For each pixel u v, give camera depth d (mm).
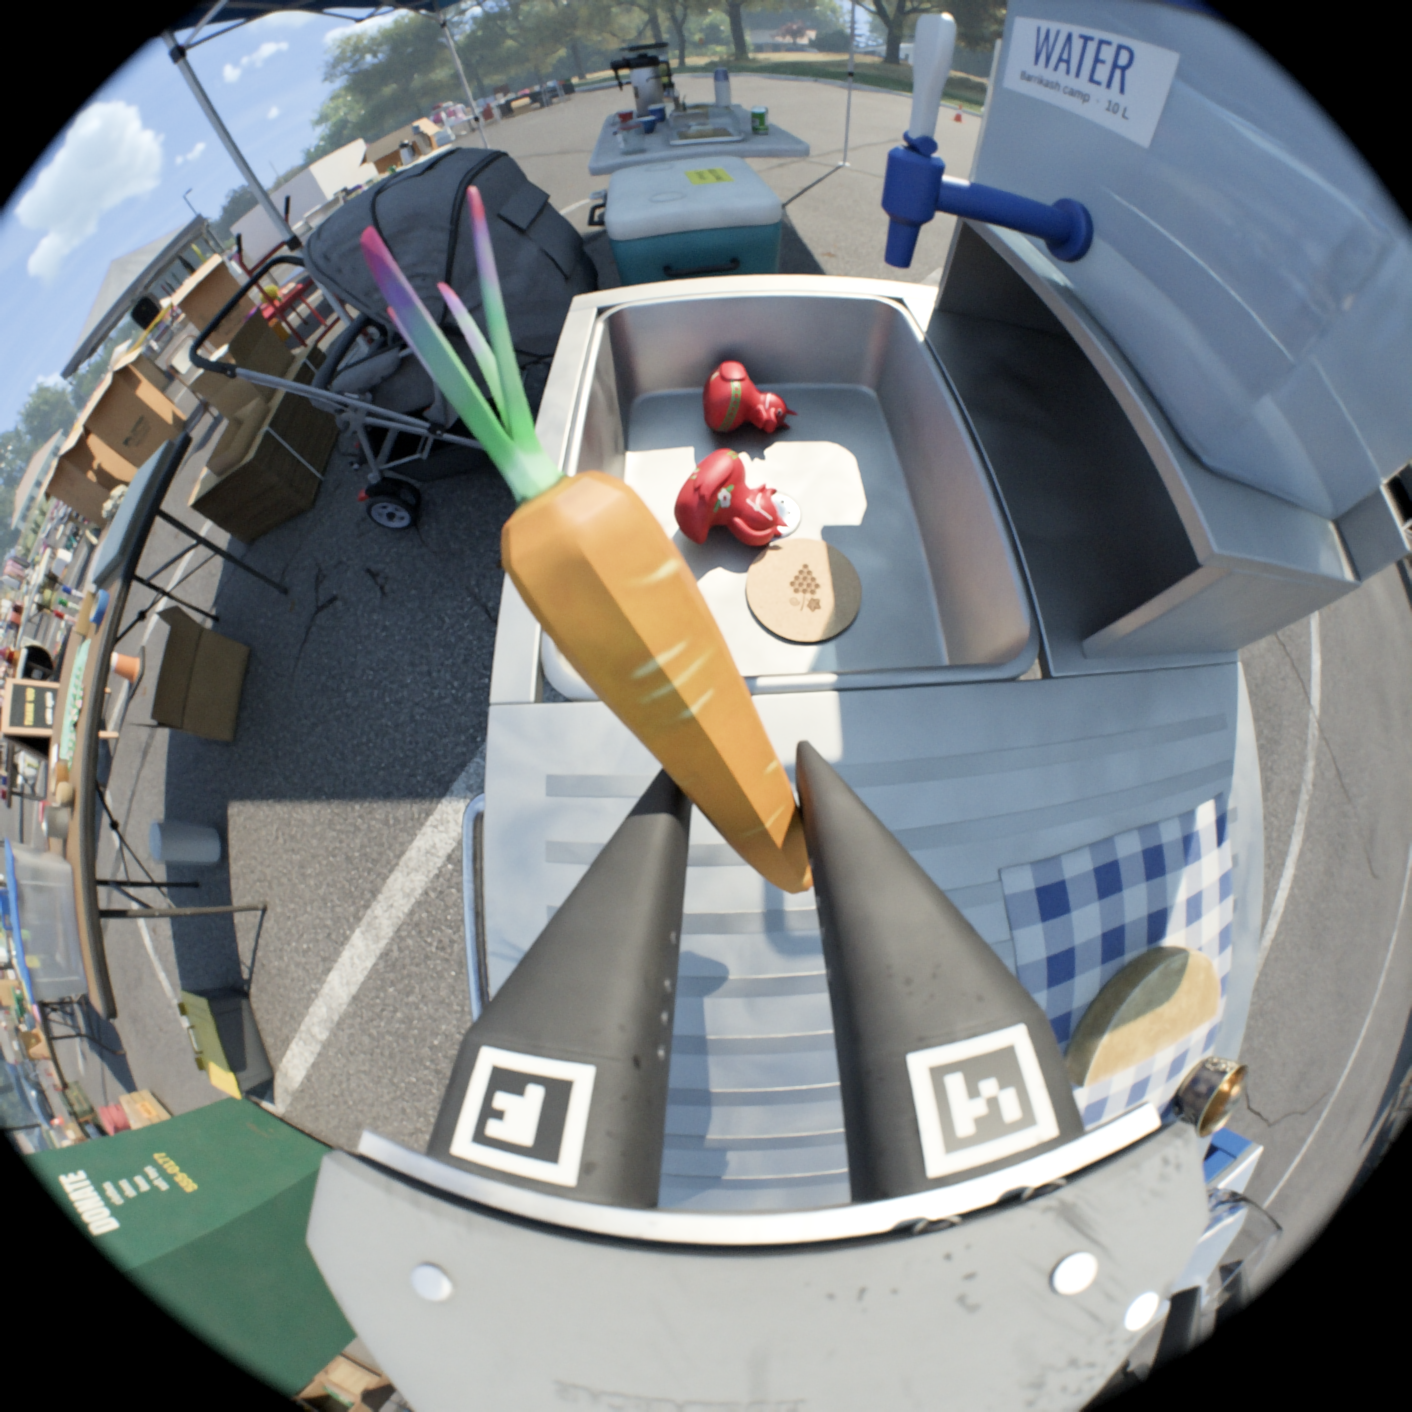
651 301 361
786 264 1706
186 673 1010
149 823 1162
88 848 403
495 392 66
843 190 2099
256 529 1478
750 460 437
